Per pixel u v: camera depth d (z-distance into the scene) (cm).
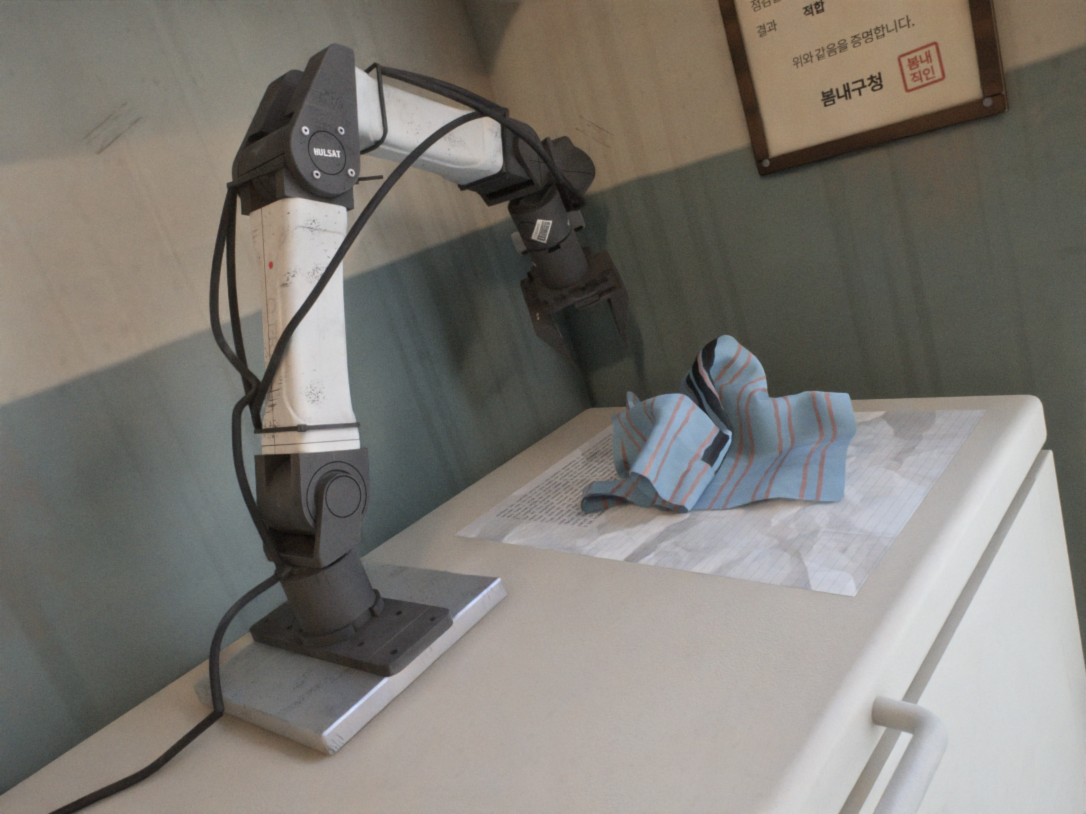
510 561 70.9
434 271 99.2
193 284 78.5
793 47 78.1
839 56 75.6
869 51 73.7
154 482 75.5
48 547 69.2
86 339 71.8
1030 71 66.7
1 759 66.5
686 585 57.9
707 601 55.1
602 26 91.8
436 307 99.3
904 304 81.7
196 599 77.9
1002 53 67.5
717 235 93.0
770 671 46.3
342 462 60.9
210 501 79.1
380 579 71.6
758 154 84.3
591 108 97.5
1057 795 69.2
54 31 70.7
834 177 81.2
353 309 91.0
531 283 95.1
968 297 77.3
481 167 75.8
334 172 60.6
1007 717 60.1
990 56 67.1
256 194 62.5
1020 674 62.7
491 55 104.5
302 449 58.8
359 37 92.6
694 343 101.6
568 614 59.3
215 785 52.9
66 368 70.6
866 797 43.0
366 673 56.9
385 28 95.1
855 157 79.0
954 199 74.6
